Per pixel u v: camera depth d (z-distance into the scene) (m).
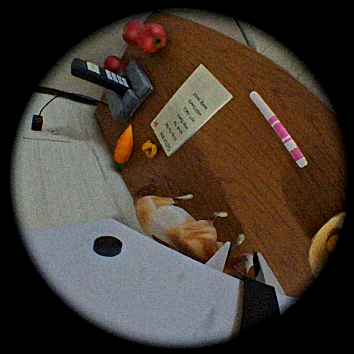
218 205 0.268
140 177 0.394
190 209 0.304
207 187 0.280
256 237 0.230
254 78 0.222
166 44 0.329
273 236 0.215
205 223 0.187
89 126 0.503
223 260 0.092
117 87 0.339
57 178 0.312
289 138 0.190
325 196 0.174
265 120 0.218
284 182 0.206
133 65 0.355
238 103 0.240
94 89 0.541
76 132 0.442
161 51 0.339
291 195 0.201
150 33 0.280
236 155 0.246
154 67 0.354
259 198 0.227
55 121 0.409
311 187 0.185
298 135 0.192
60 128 0.400
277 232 0.212
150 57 0.363
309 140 0.184
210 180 0.276
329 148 0.169
